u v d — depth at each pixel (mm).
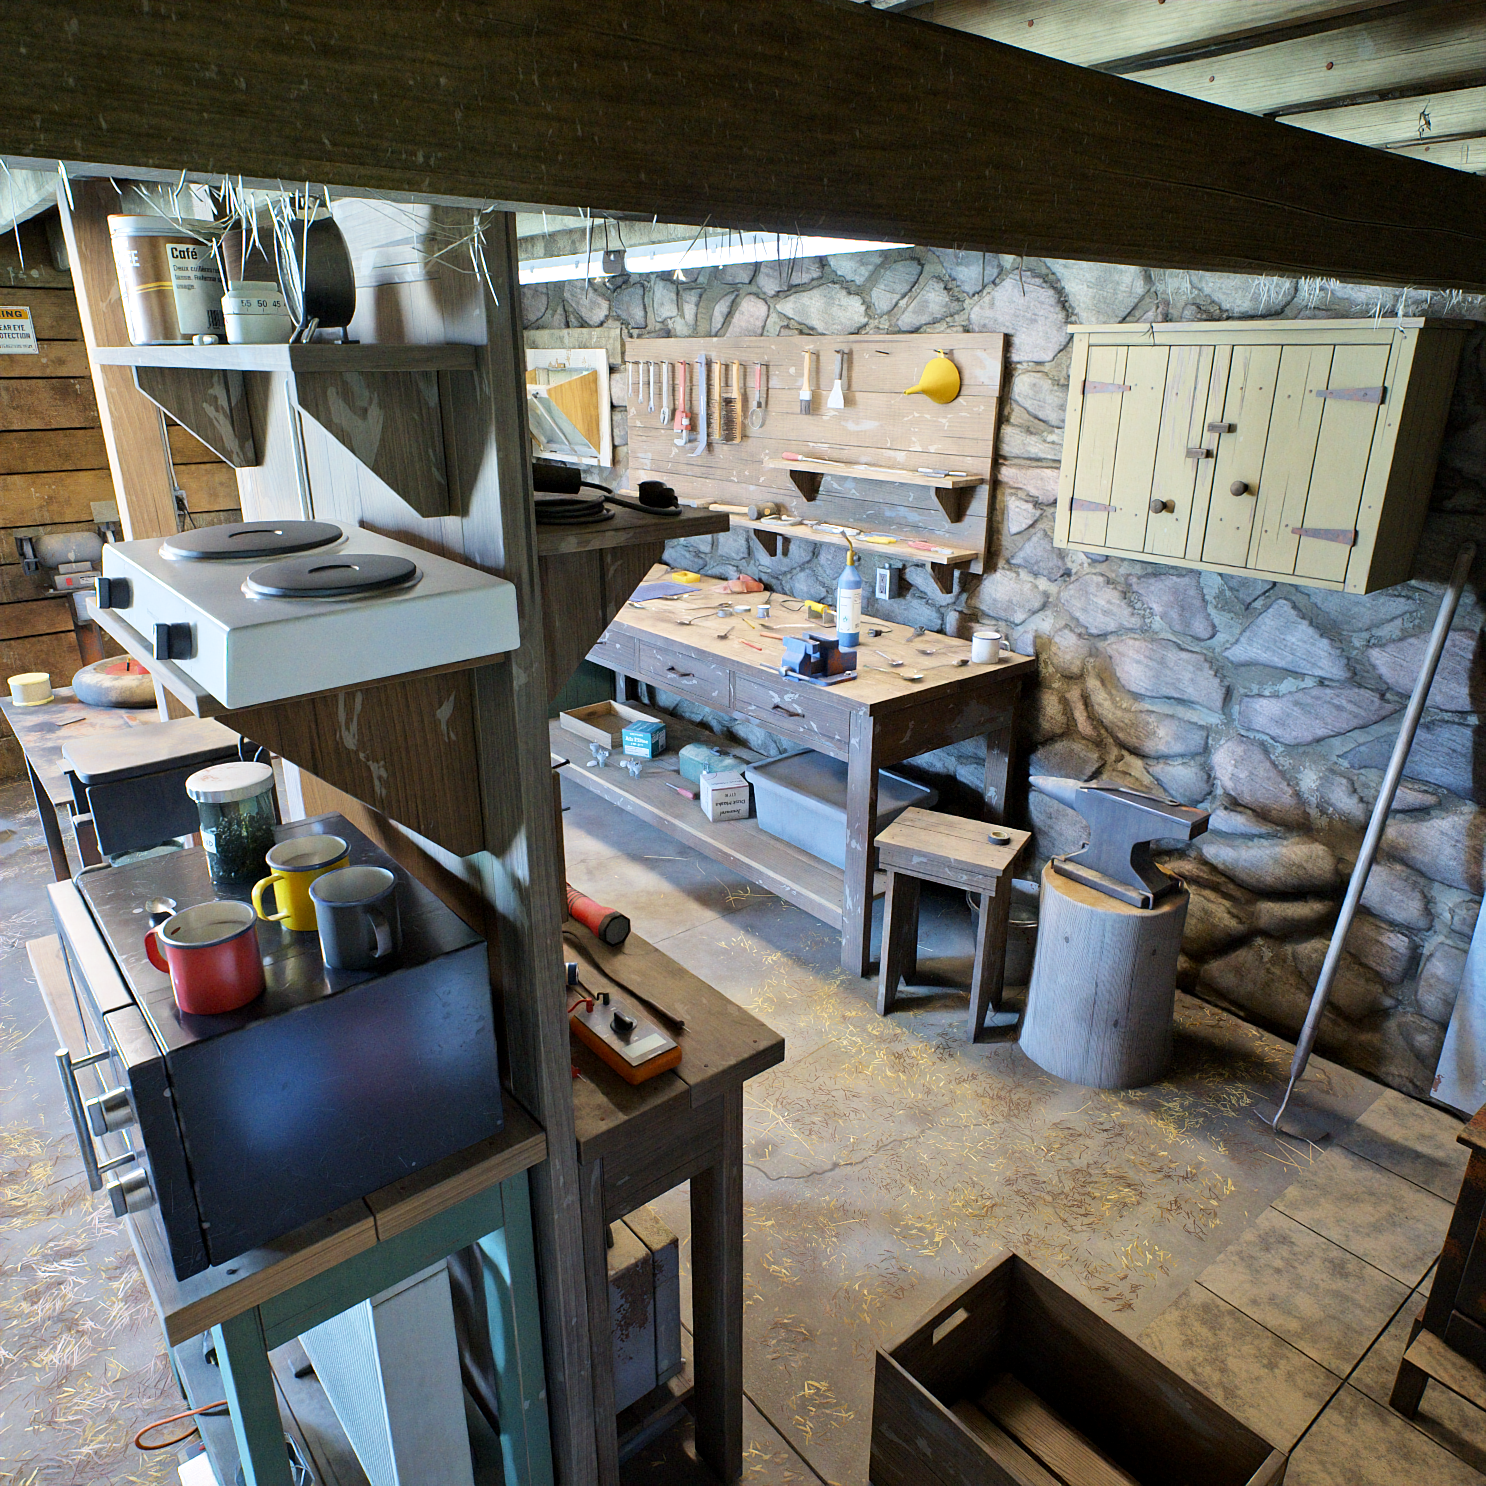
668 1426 1889
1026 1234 2310
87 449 4642
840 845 3477
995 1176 2476
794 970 3302
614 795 4192
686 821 3867
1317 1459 1838
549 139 820
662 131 878
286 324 1142
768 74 926
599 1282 1456
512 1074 1330
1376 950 2728
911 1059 2886
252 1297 1083
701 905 3691
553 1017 1239
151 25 647
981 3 1316
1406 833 2610
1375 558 2300
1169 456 2586
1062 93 1163
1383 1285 2181
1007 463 3289
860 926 3205
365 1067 1115
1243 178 1425
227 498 5046
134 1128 1039
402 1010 1124
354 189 767
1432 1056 2691
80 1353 2036
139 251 1321
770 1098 2735
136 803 1535
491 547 1058
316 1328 1669
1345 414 2266
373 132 741
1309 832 2812
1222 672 2901
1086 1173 2486
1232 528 2506
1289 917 2885
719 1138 1535
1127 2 1182
